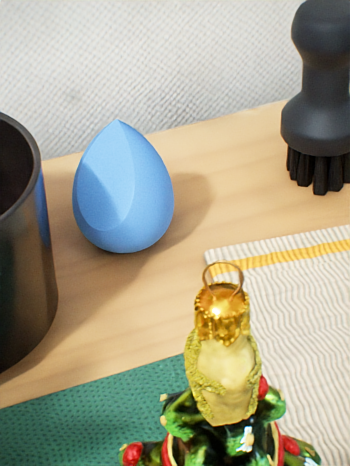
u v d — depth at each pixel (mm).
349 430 372
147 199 433
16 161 415
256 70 552
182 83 541
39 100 517
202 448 226
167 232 468
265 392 225
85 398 397
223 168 501
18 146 407
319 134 464
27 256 382
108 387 400
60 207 483
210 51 535
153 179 433
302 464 242
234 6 525
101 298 438
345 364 395
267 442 235
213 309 209
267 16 535
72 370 409
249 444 222
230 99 558
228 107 560
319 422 375
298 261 445
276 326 416
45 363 412
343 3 444
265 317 420
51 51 503
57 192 491
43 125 526
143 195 431
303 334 410
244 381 215
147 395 397
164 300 436
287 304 426
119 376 404
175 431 229
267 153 508
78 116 530
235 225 470
